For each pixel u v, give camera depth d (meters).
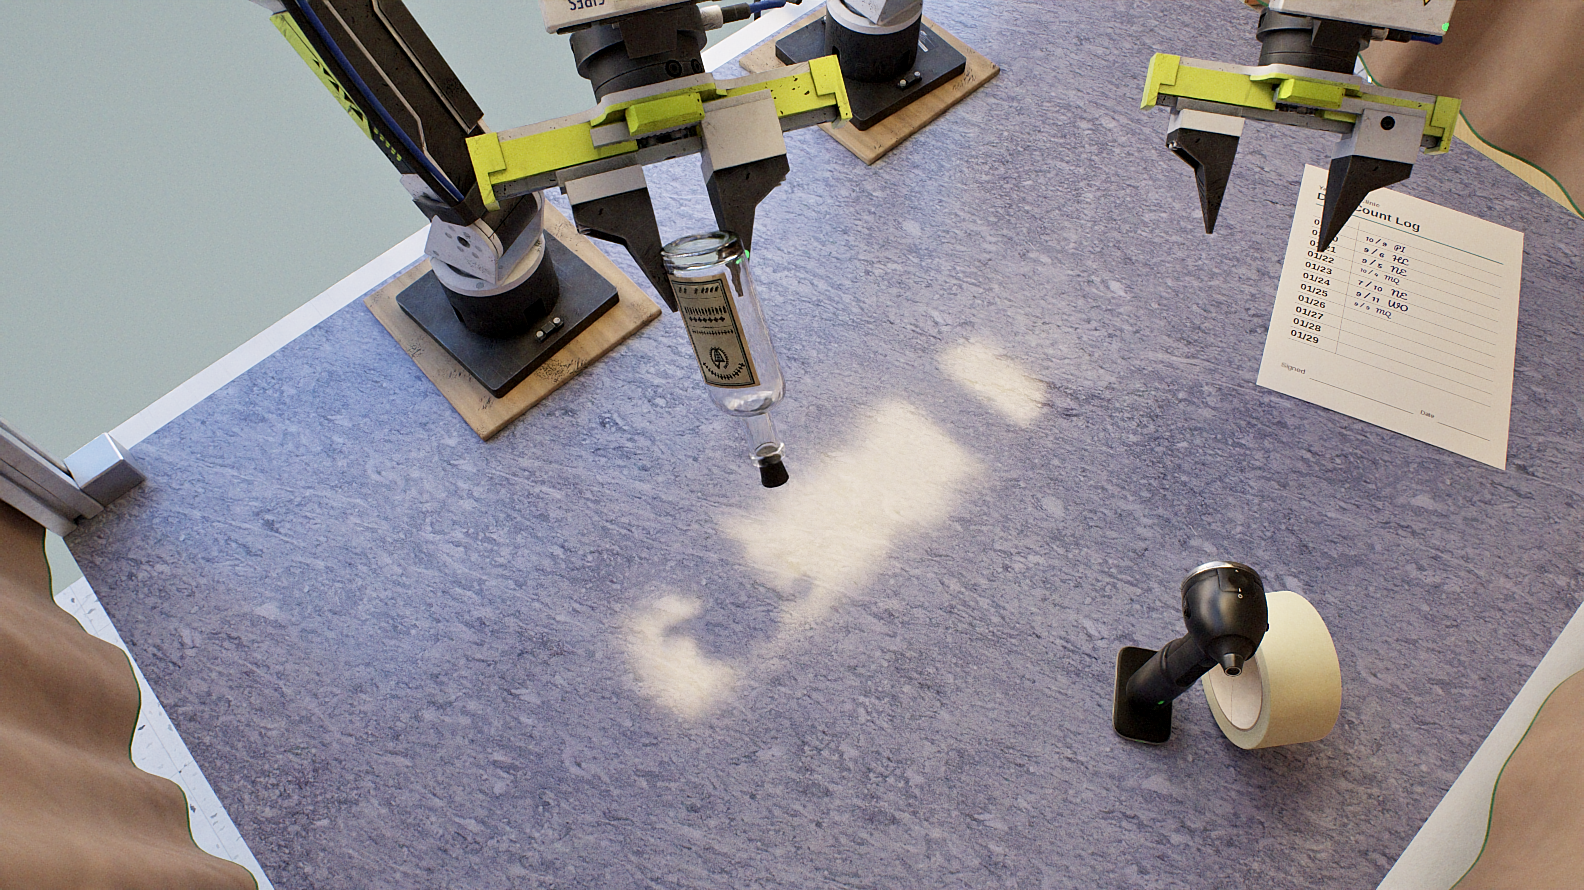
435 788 0.712
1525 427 0.844
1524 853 0.631
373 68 0.651
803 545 0.797
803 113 0.504
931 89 1.012
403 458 0.834
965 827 0.698
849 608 0.773
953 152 0.988
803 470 0.827
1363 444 0.836
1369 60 1.036
